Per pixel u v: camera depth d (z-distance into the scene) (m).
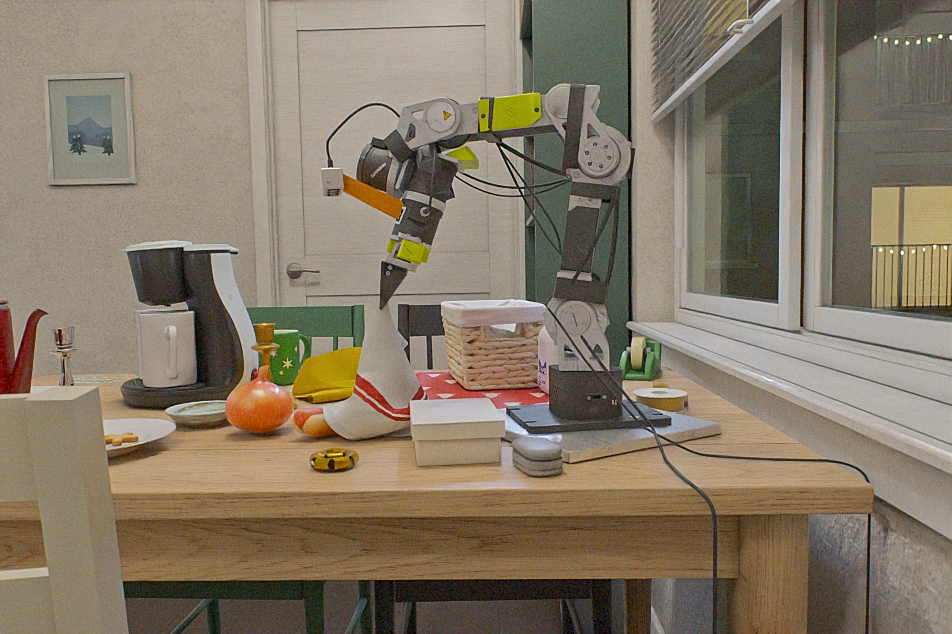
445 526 0.730
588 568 0.728
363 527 0.732
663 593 1.693
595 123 0.841
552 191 1.987
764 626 0.708
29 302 2.815
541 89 1.968
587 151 0.843
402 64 2.774
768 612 0.706
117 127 2.742
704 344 1.389
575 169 0.859
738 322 1.432
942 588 0.625
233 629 1.906
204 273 1.118
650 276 1.941
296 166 2.806
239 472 0.741
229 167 2.753
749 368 1.063
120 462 0.789
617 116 1.967
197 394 1.095
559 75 1.964
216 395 1.112
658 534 0.723
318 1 2.759
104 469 0.512
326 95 2.792
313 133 2.804
